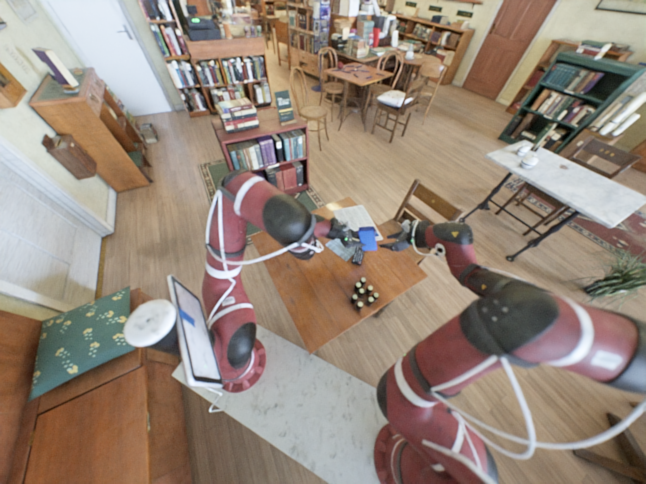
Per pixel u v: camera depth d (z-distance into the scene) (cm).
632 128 323.7
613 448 124.1
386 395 51.7
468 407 133.2
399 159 304.4
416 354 44.1
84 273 166.2
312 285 100.2
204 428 123.0
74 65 271.8
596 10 314.8
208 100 348.9
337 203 135.5
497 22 410.6
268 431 74.4
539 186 159.2
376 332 158.6
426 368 40.7
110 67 305.8
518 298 30.0
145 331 36.7
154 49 313.0
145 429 89.1
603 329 26.9
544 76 283.0
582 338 26.5
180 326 42.2
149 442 87.7
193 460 115.1
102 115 221.5
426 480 50.0
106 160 215.5
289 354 89.3
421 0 511.6
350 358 147.5
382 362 146.7
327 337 86.4
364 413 78.4
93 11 267.3
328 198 248.1
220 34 325.3
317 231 87.2
